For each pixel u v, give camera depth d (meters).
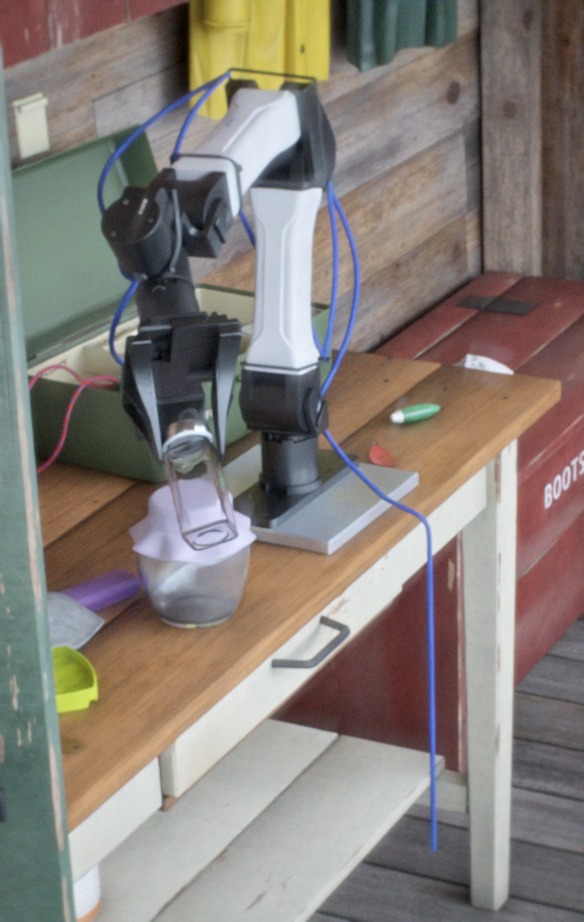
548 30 4.169
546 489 3.583
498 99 4.190
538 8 4.147
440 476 2.648
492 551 2.940
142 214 2.135
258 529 2.498
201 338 2.134
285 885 2.863
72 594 2.344
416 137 4.001
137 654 2.270
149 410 2.131
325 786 3.081
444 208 4.151
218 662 2.249
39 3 2.716
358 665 3.462
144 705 2.174
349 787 3.076
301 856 2.923
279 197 2.444
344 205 3.806
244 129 2.320
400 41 3.661
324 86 3.668
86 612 2.325
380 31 3.601
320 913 3.179
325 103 3.677
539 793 3.440
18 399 1.337
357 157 3.812
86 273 2.917
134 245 2.123
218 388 2.142
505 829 3.127
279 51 3.260
